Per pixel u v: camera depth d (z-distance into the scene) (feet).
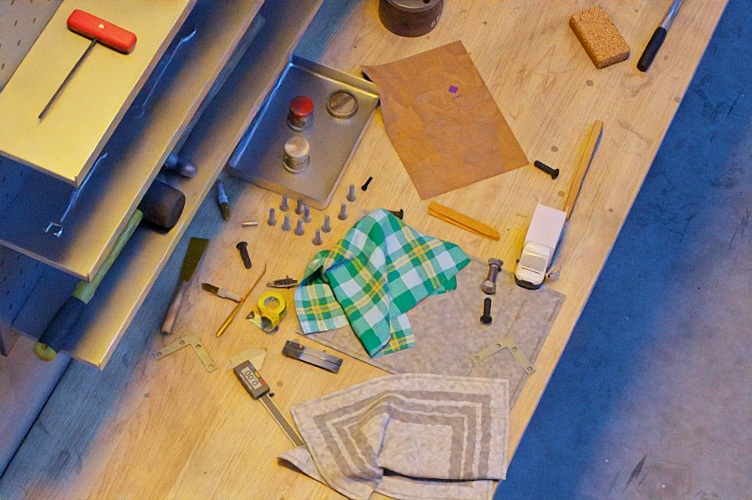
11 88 7.459
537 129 10.659
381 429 9.710
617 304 13.455
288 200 10.435
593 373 13.225
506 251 10.326
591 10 10.895
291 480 9.746
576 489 12.860
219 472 9.757
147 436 9.834
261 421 9.880
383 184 10.489
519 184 10.506
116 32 7.506
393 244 10.211
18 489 9.700
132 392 9.936
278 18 9.485
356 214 10.406
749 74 14.307
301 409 9.897
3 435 9.501
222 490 9.716
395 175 10.515
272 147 10.565
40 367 9.595
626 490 12.863
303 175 10.492
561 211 10.205
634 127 10.679
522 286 10.224
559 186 10.505
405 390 9.951
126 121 8.269
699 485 12.888
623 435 13.033
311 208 10.417
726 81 14.275
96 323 8.753
